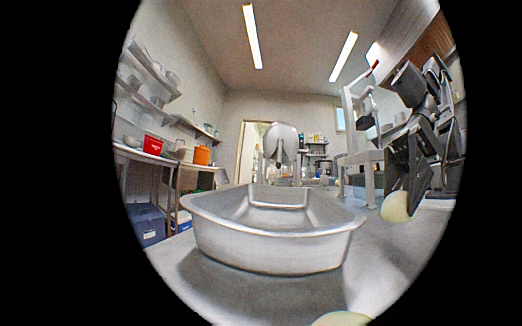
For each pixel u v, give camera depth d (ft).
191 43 4.461
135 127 1.645
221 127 8.939
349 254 0.339
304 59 7.117
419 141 0.301
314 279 0.242
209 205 0.441
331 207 0.575
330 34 5.299
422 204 0.395
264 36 5.693
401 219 0.264
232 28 5.013
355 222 0.288
